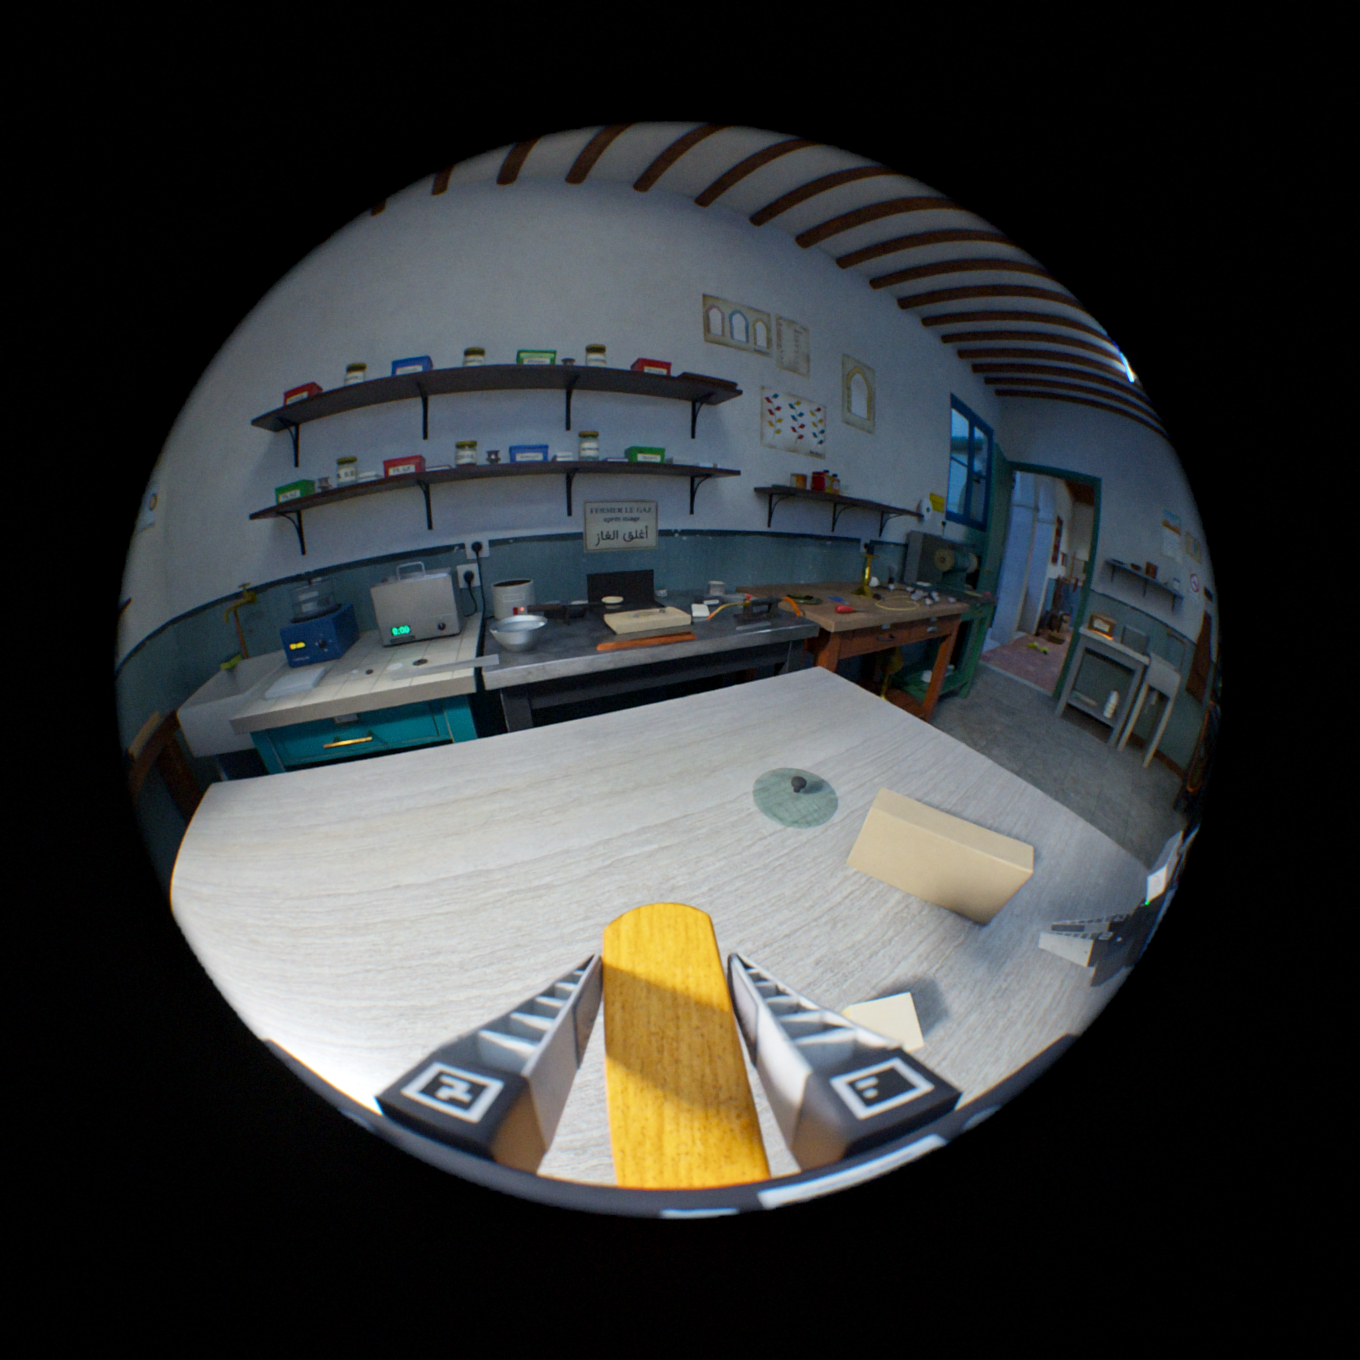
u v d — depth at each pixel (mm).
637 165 506
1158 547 1080
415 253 546
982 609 2058
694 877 437
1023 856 279
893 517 1971
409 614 913
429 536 1076
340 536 925
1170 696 1010
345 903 320
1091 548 1798
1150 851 653
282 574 854
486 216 562
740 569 1654
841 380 1461
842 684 964
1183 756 894
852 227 755
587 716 1613
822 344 1337
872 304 1314
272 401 573
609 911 386
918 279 1044
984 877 301
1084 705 1872
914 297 1227
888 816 379
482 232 610
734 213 859
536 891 404
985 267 575
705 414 1299
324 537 896
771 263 1055
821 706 853
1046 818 436
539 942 339
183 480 411
